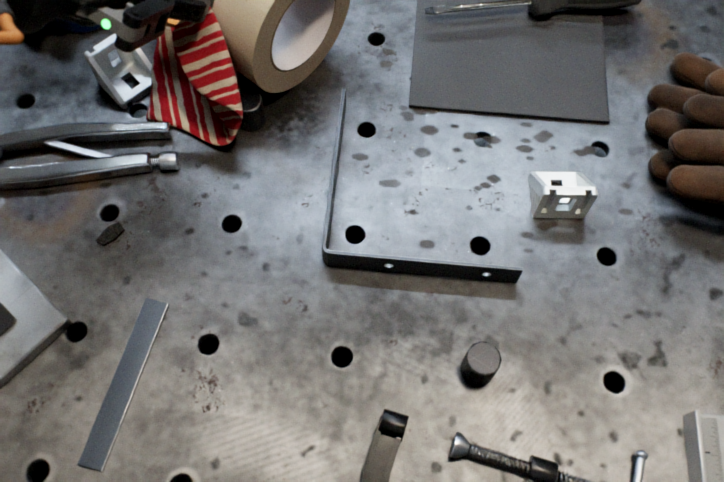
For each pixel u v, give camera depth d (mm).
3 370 508
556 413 512
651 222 580
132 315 541
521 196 590
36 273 555
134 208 581
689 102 578
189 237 570
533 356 531
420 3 675
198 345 534
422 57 647
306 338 535
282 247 567
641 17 675
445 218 580
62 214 578
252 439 502
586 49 653
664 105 611
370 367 526
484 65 643
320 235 572
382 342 534
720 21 674
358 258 541
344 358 688
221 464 495
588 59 648
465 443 488
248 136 613
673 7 681
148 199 585
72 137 598
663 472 495
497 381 522
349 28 666
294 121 620
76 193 586
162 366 524
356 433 505
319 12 618
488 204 586
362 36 662
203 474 492
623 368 527
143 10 453
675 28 670
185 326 538
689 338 538
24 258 561
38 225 573
